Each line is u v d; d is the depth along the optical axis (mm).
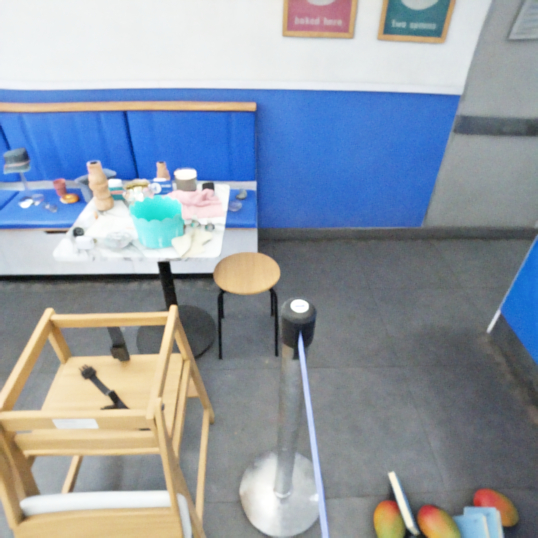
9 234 2073
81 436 922
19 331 2008
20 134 2146
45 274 2323
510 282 2457
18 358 1867
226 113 2143
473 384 1824
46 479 1421
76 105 2080
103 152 2244
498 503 1307
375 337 2047
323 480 1458
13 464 926
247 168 2351
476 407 1724
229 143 2250
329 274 2471
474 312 2224
